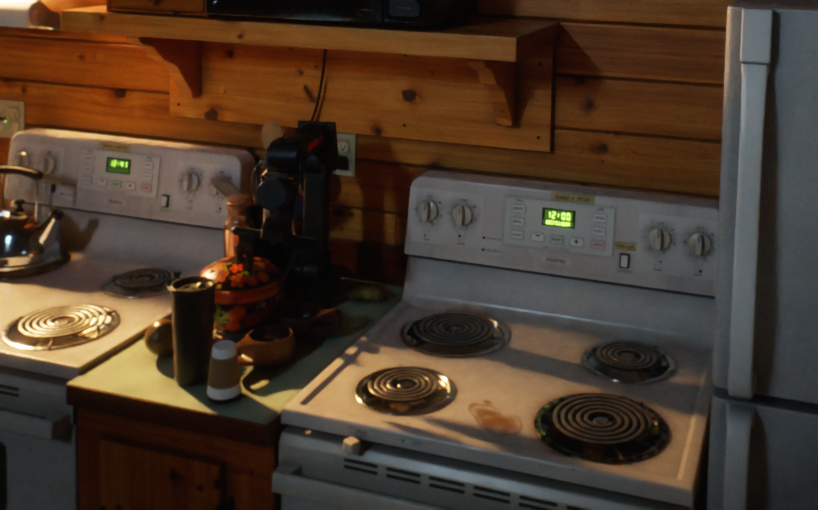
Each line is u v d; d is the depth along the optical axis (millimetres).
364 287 2340
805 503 1416
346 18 2053
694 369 2000
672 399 1870
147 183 2553
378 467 1720
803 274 1395
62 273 2460
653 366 2049
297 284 2420
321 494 1709
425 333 2113
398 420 1769
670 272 2123
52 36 2765
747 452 1385
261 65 2530
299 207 2333
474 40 1982
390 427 1732
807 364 1401
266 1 2112
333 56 2462
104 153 2604
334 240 2495
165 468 1844
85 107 2745
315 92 2486
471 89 2350
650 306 2156
